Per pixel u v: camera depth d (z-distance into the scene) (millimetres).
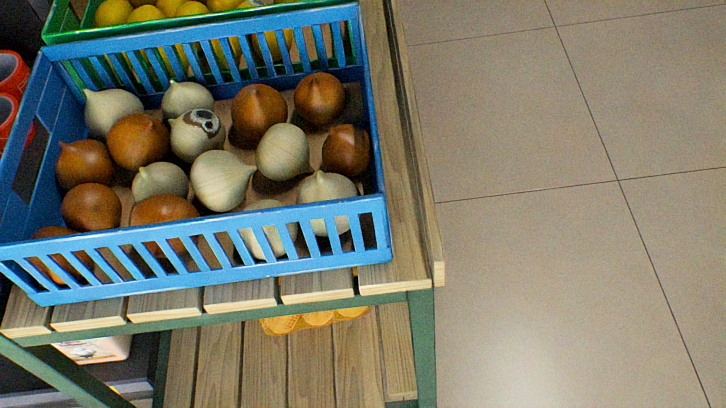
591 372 1257
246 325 1134
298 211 559
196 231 570
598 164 1561
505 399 1243
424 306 691
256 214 558
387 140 758
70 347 1095
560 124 1651
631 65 1753
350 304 676
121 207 697
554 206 1501
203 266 628
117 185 747
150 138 711
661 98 1669
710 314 1304
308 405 1036
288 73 798
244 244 603
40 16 972
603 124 1636
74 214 662
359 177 717
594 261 1403
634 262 1392
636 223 1451
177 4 879
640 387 1230
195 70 780
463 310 1365
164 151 731
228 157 674
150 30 750
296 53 856
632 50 1788
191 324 683
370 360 1071
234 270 640
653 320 1308
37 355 723
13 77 932
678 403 1205
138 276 632
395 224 684
